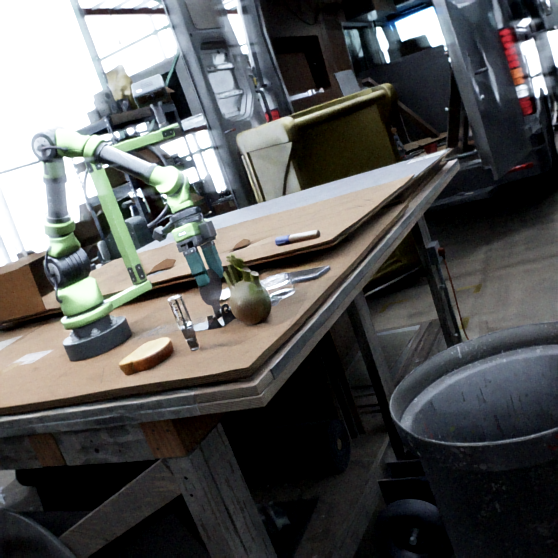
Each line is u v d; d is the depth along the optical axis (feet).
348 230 5.835
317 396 7.330
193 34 14.465
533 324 5.270
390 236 6.116
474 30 12.878
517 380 5.376
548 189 18.879
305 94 19.920
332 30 22.169
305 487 6.862
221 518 4.291
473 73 12.589
